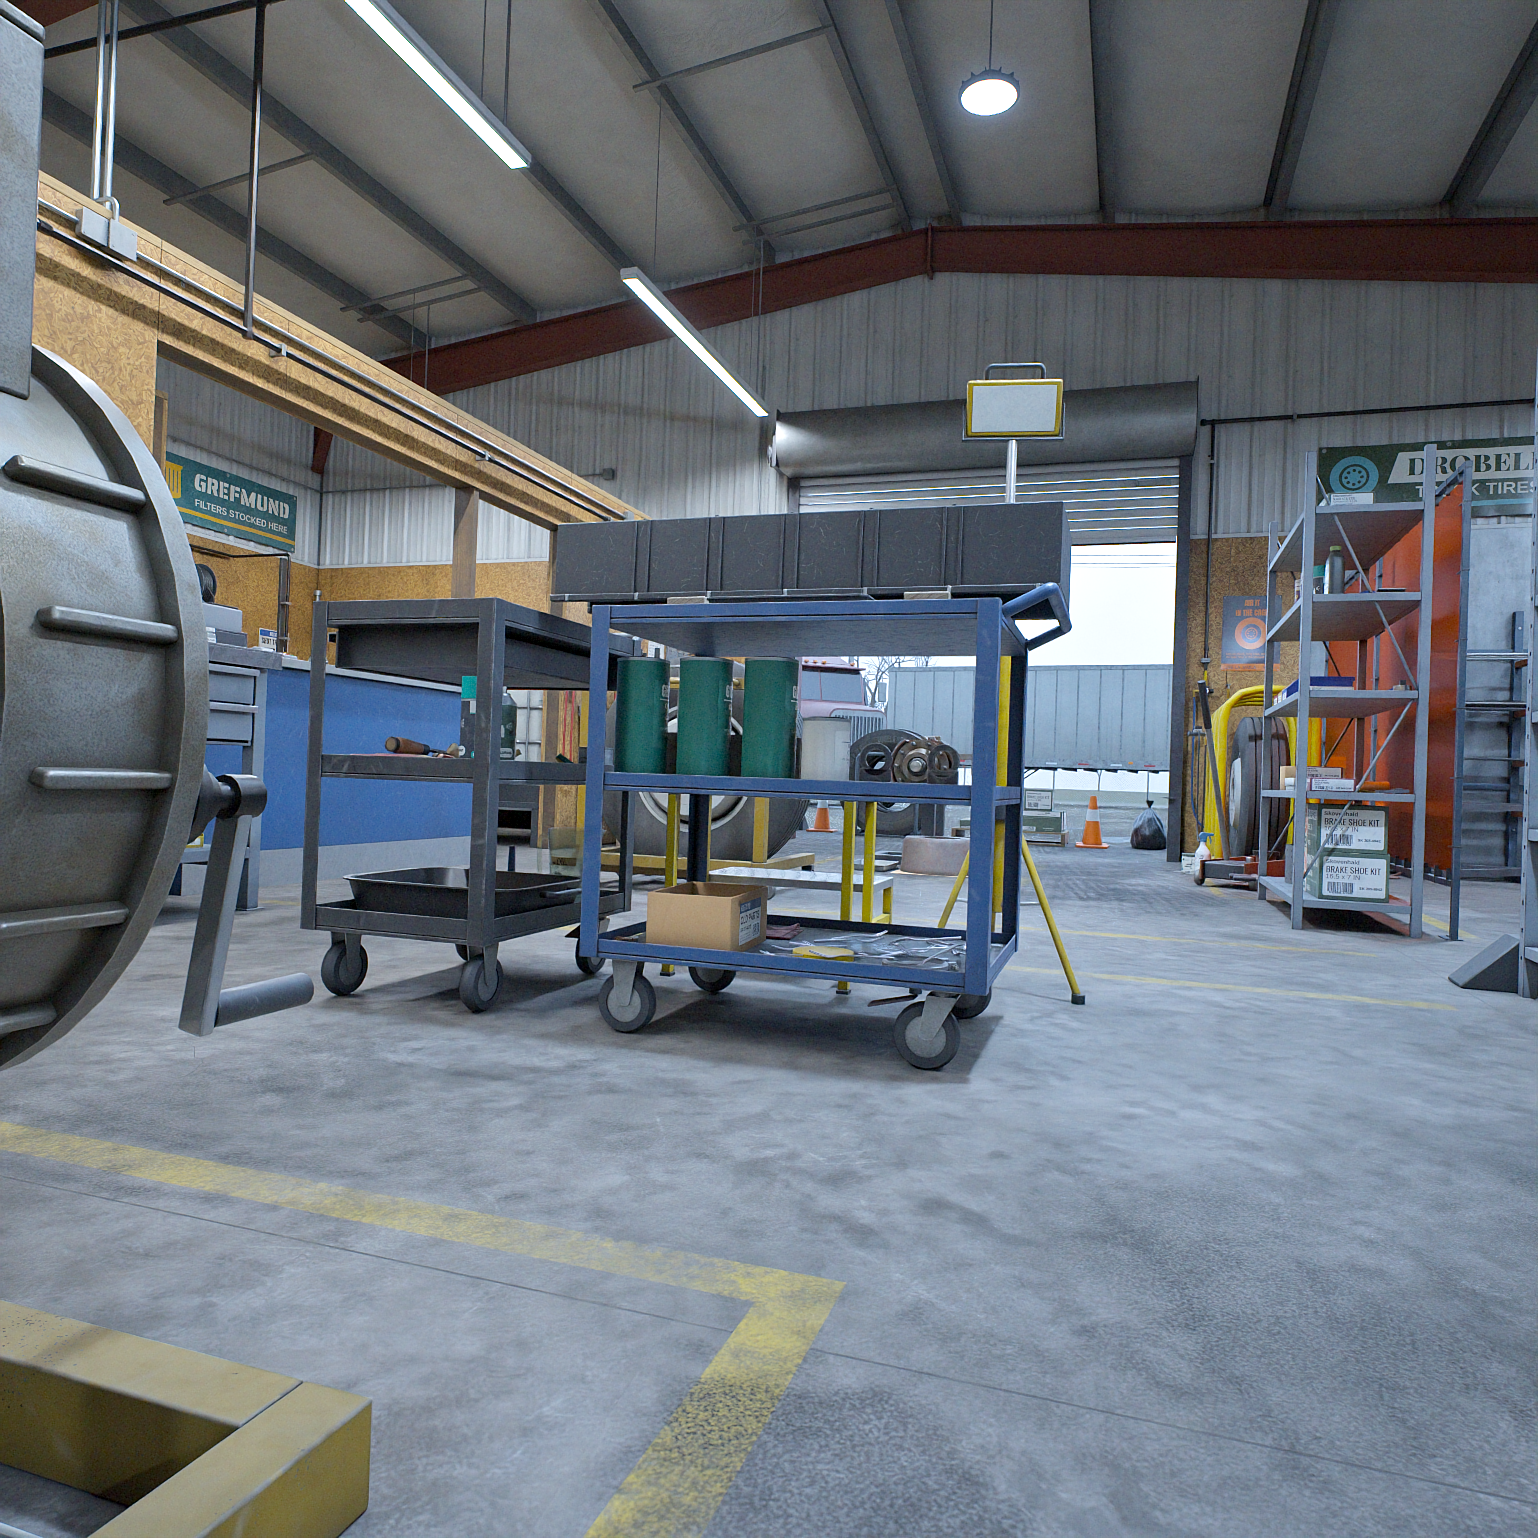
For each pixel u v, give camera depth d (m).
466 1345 0.964
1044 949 3.430
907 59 6.522
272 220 8.083
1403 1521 0.773
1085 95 6.901
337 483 10.520
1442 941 3.978
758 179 8.002
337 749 4.741
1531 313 7.343
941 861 6.009
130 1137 1.453
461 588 5.972
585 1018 2.247
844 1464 0.814
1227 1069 2.021
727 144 7.565
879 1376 0.936
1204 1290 1.120
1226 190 7.691
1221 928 4.125
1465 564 4.030
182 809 0.719
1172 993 2.761
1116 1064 2.028
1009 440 2.737
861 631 2.101
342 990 2.366
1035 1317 1.050
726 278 9.081
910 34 6.589
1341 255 7.628
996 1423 0.874
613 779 2.110
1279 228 7.760
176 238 8.176
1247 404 7.904
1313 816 4.362
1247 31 6.075
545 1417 0.860
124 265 3.795
